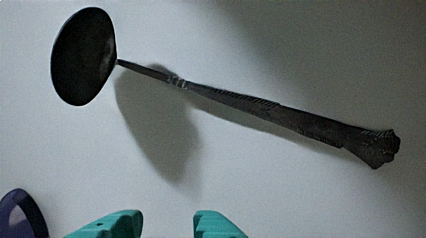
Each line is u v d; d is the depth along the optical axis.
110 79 0.209
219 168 0.213
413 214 0.207
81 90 0.201
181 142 0.212
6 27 0.209
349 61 0.194
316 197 0.211
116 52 0.199
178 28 0.199
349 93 0.197
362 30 0.190
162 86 0.207
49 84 0.213
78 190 0.225
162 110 0.210
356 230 0.213
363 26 0.189
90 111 0.214
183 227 0.224
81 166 0.222
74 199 0.227
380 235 0.212
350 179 0.207
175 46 0.201
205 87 0.198
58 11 0.204
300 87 0.199
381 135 0.197
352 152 0.200
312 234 0.216
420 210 0.207
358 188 0.208
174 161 0.215
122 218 0.104
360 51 0.192
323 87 0.198
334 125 0.197
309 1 0.190
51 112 0.217
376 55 0.192
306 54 0.195
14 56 0.212
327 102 0.199
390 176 0.204
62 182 0.225
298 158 0.207
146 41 0.202
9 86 0.216
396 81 0.193
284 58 0.197
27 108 0.217
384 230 0.211
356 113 0.199
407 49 0.190
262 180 0.212
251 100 0.198
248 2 0.193
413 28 0.187
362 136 0.198
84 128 0.217
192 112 0.208
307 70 0.197
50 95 0.214
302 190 0.211
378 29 0.189
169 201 0.221
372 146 0.198
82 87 0.202
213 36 0.198
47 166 0.224
